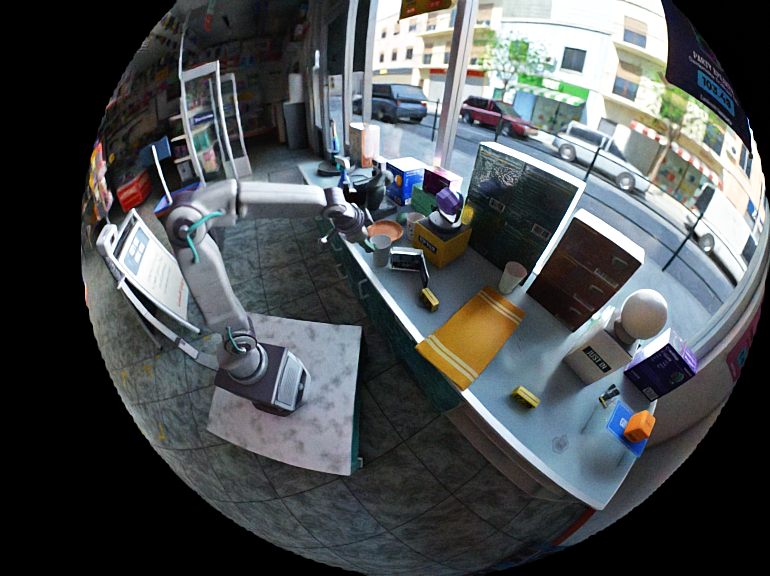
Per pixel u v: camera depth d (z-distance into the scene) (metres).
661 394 0.328
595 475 0.228
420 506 0.447
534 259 0.695
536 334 0.613
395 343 0.826
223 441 0.438
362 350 0.832
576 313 0.595
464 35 0.722
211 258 0.233
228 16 1.415
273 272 1.309
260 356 0.410
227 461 0.360
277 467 0.460
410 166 1.061
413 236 0.893
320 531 0.237
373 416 0.763
